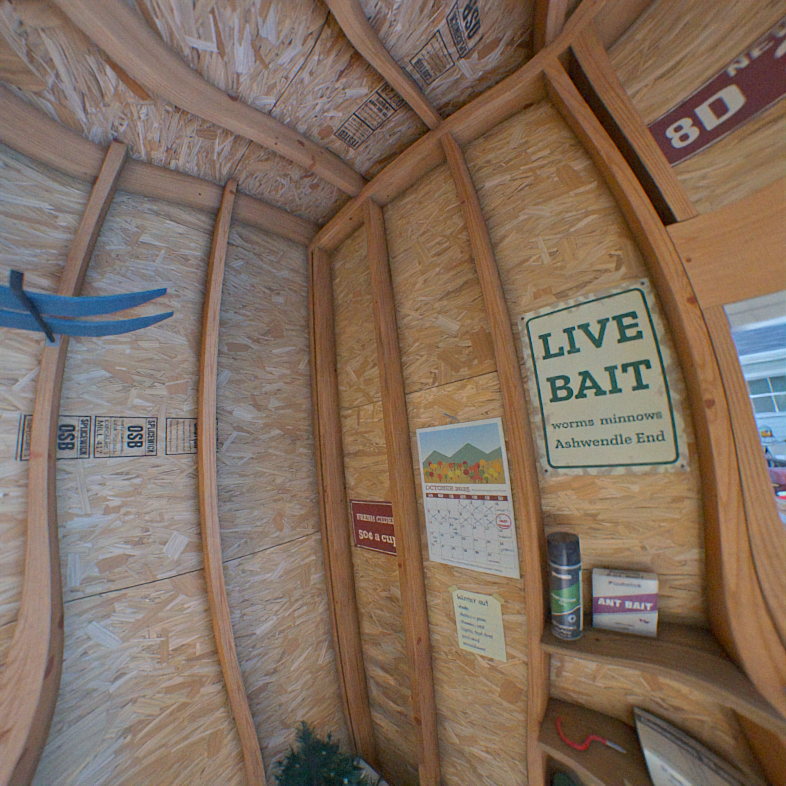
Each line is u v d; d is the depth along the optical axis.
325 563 1.000
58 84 0.444
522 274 0.624
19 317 0.339
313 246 1.184
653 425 0.437
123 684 0.453
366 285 1.033
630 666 0.322
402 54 0.522
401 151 0.910
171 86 0.414
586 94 0.438
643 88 0.400
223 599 0.645
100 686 0.425
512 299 0.642
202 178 0.803
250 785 0.553
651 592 0.372
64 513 0.460
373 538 0.942
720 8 0.354
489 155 0.677
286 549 0.905
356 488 1.019
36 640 0.344
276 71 0.508
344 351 1.109
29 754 0.346
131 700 0.455
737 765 0.311
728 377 0.301
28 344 0.437
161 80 0.401
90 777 0.402
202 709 0.561
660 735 0.333
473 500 0.688
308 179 0.964
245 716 0.580
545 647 0.425
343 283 1.142
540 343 0.593
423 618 0.745
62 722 0.387
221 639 0.610
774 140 0.307
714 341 0.314
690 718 0.334
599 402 0.506
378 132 0.806
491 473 0.659
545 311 0.585
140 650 0.505
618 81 0.372
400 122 0.774
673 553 0.391
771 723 0.235
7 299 0.295
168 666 0.541
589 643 0.395
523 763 0.504
